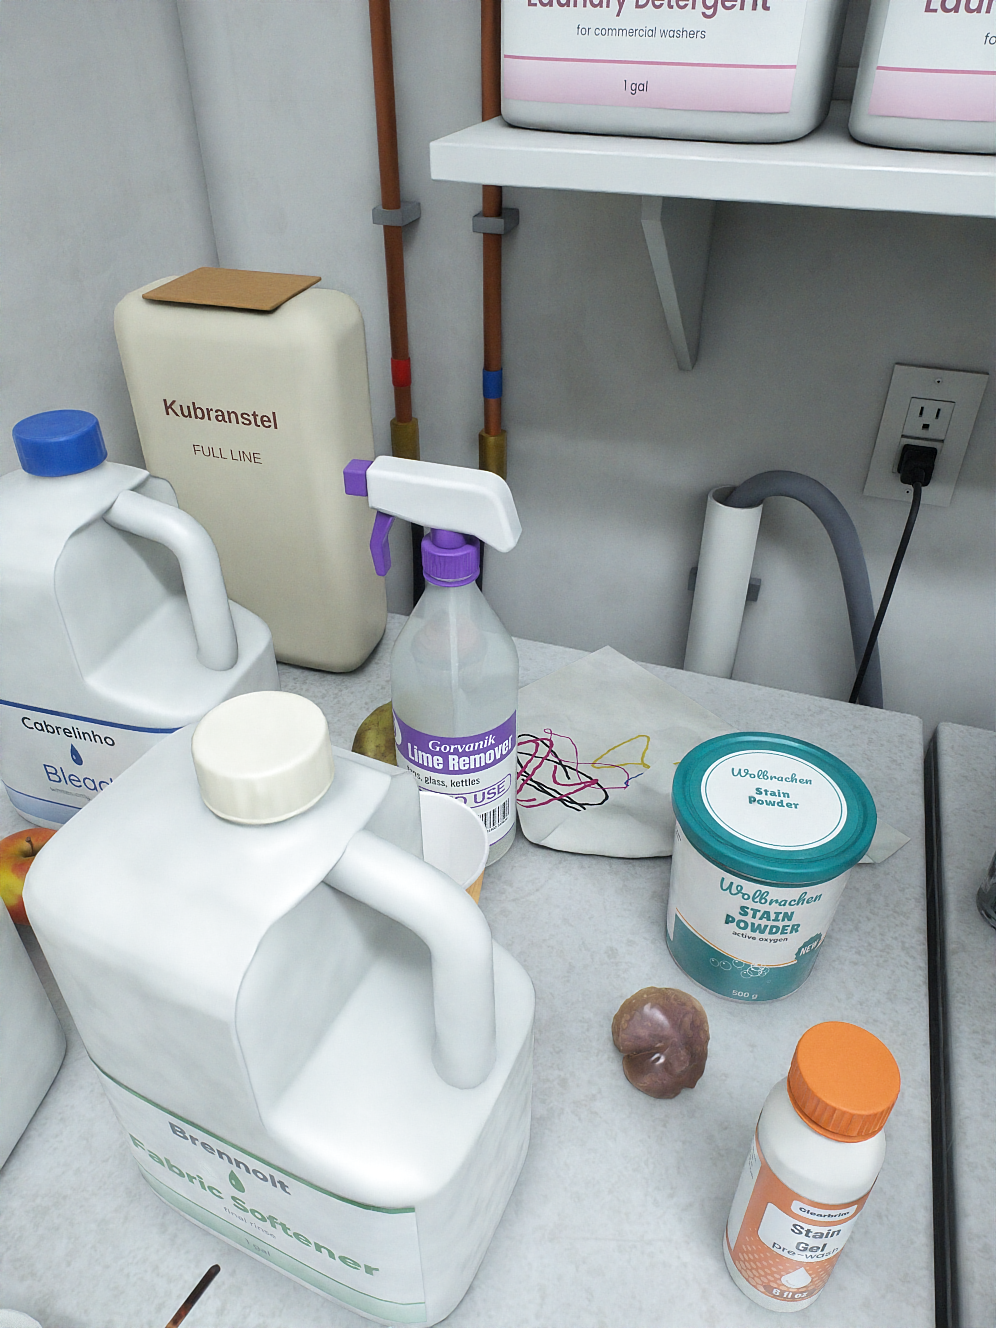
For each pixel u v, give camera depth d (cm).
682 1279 45.2
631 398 86.6
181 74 82.4
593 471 91.9
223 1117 36.9
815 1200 37.6
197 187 87.3
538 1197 48.1
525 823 67.3
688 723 77.9
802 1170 37.1
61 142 71.6
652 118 52.7
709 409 84.8
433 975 35.5
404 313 85.6
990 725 93.3
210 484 73.8
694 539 92.4
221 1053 33.6
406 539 103.7
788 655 96.3
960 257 72.0
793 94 50.3
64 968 36.0
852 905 63.0
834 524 81.3
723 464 87.2
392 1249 38.0
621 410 87.5
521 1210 47.6
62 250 73.7
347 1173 35.7
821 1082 35.5
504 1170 44.5
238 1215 42.6
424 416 94.5
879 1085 35.4
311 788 32.9
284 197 86.6
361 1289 41.2
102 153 75.6
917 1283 45.0
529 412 90.6
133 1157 49.7
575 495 94.0
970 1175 49.0
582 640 103.6
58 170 71.8
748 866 49.2
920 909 62.8
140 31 76.9
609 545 95.9
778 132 51.3
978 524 82.8
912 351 76.8
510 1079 40.8
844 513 81.1
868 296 75.6
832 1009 56.8
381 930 40.6
